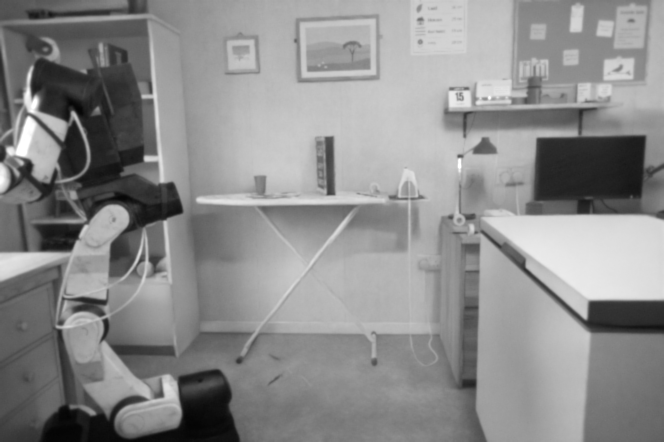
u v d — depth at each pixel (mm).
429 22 2623
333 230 2859
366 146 2763
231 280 2964
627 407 920
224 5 2703
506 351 1511
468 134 2705
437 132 2718
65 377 1985
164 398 1588
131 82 1409
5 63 2474
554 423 1091
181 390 1640
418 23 2628
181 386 1649
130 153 1441
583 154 2447
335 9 2657
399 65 2676
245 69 2734
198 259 2960
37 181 1203
